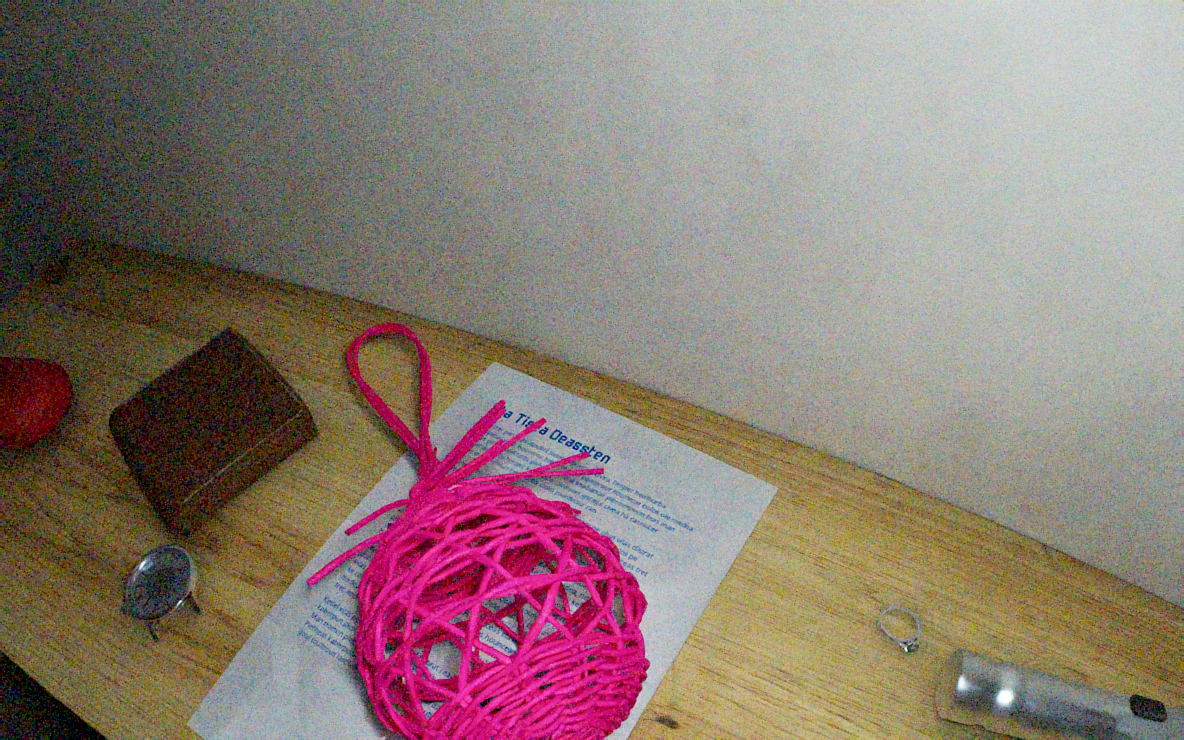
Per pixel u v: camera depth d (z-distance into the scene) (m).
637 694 0.263
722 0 0.202
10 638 0.257
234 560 0.300
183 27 0.233
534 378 0.373
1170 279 0.234
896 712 0.318
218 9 0.224
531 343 0.380
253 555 0.302
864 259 0.279
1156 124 0.189
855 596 0.341
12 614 0.263
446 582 0.283
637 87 0.240
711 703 0.307
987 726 0.306
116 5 0.217
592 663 0.221
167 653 0.274
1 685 0.767
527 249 0.325
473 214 0.314
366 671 0.230
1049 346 0.281
